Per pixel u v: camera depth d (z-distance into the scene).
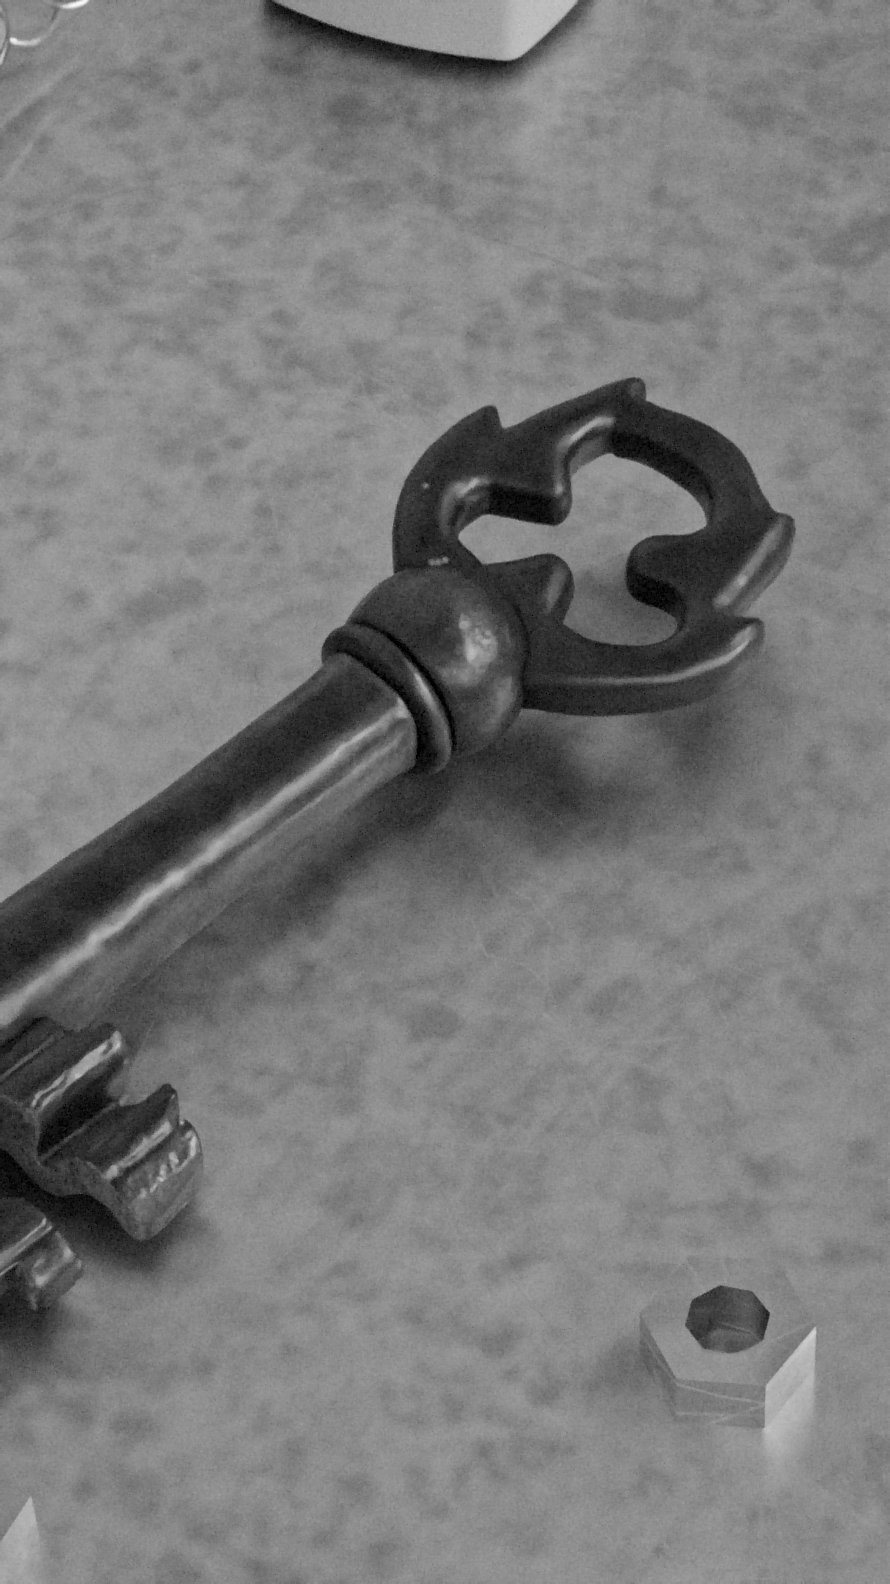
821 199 0.477
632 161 0.482
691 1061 0.406
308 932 0.417
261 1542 0.376
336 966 0.415
